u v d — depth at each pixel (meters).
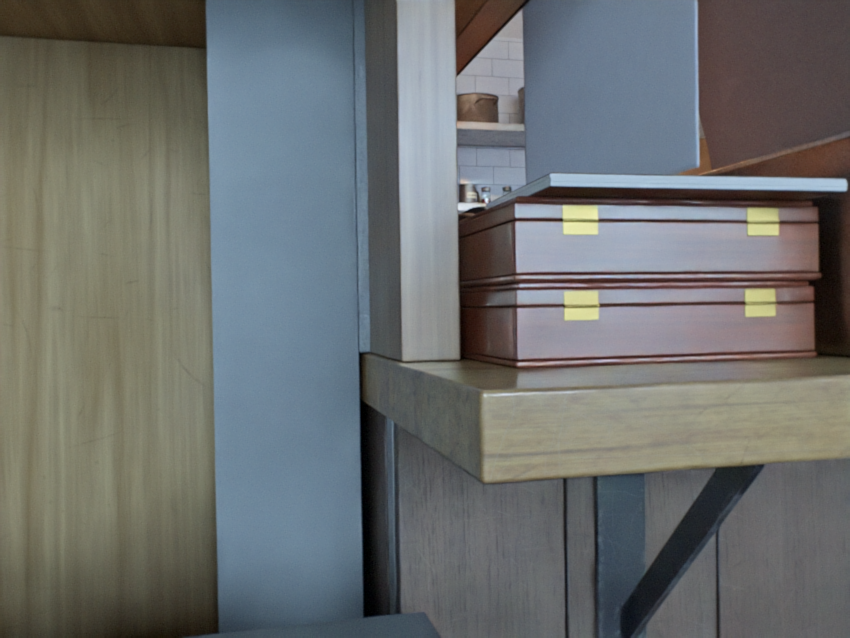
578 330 0.512
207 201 0.887
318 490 0.702
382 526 0.682
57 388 0.852
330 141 0.701
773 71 0.585
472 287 0.600
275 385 0.692
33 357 0.846
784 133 0.592
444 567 0.637
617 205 0.517
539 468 0.383
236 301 0.684
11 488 0.843
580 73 0.658
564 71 0.689
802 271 0.549
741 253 0.538
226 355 0.682
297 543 0.698
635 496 0.669
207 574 0.891
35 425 0.847
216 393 0.680
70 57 0.851
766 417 0.413
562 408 0.385
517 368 0.505
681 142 0.513
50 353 0.850
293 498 0.697
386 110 0.613
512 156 3.502
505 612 0.650
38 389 0.848
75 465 0.857
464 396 0.401
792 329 0.552
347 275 0.706
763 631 0.708
